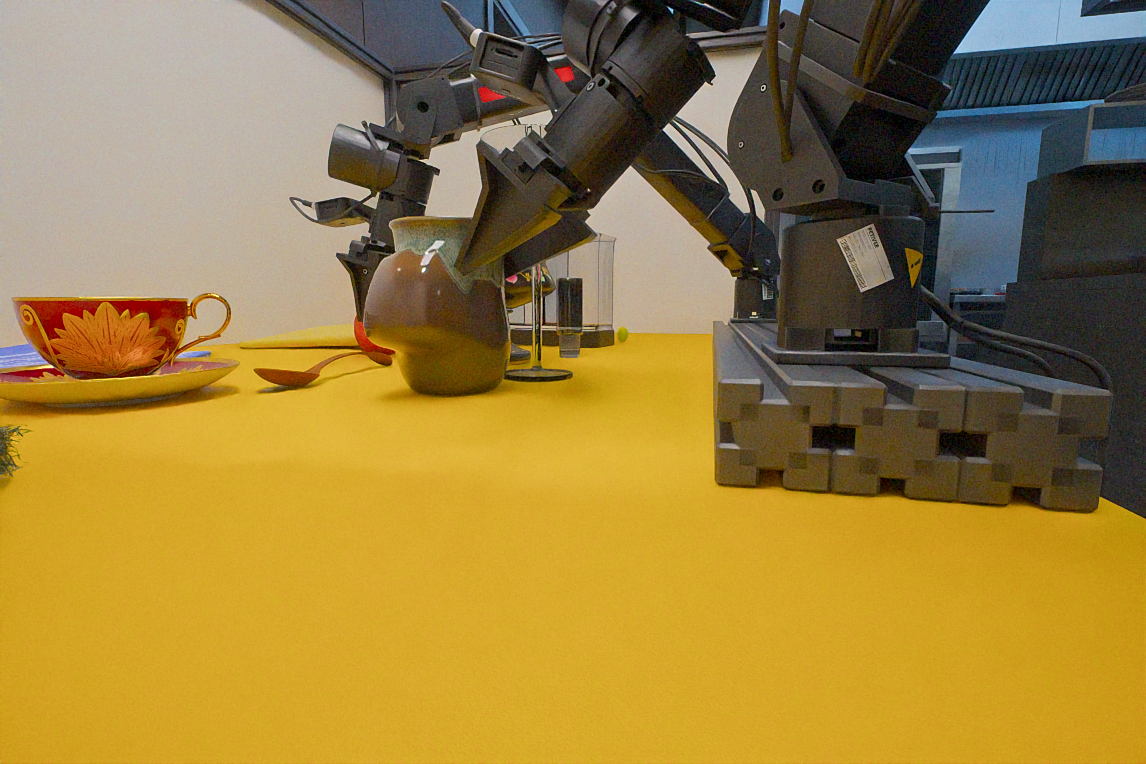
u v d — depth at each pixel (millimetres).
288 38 1050
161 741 85
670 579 136
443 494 197
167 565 143
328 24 1114
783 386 207
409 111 634
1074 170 1686
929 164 3185
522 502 189
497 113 674
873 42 207
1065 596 128
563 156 361
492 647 109
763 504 187
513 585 133
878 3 199
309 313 1129
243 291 968
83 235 720
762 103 252
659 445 265
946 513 179
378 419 325
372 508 183
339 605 124
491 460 240
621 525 169
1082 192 1706
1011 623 117
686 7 328
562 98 381
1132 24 2553
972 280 3878
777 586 132
